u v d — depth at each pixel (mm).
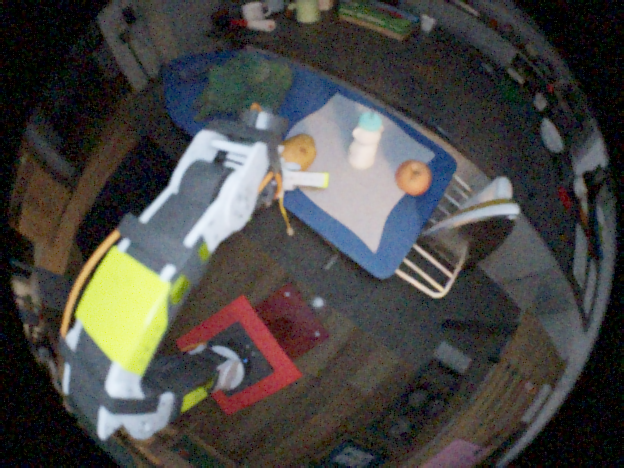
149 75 1895
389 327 1271
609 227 333
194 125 614
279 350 509
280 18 756
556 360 447
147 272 150
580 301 389
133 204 1521
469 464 357
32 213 952
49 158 1144
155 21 1130
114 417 80
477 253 380
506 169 532
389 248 505
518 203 519
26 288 977
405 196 535
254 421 1123
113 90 2051
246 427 1108
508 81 665
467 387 1117
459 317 1260
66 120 2149
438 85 617
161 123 1734
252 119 239
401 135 581
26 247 1492
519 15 560
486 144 554
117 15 717
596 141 239
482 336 1211
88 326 111
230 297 1341
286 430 1106
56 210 1399
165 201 195
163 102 1816
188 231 180
